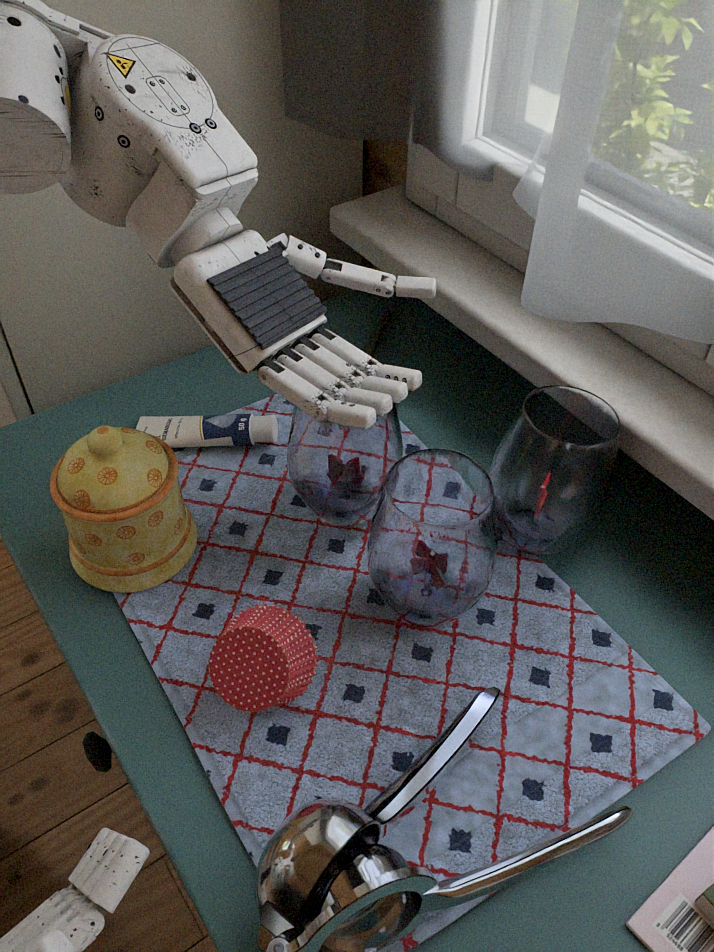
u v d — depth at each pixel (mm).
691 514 681
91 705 556
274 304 542
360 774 518
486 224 717
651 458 595
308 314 555
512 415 766
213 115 522
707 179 472
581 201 489
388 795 474
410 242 776
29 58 475
